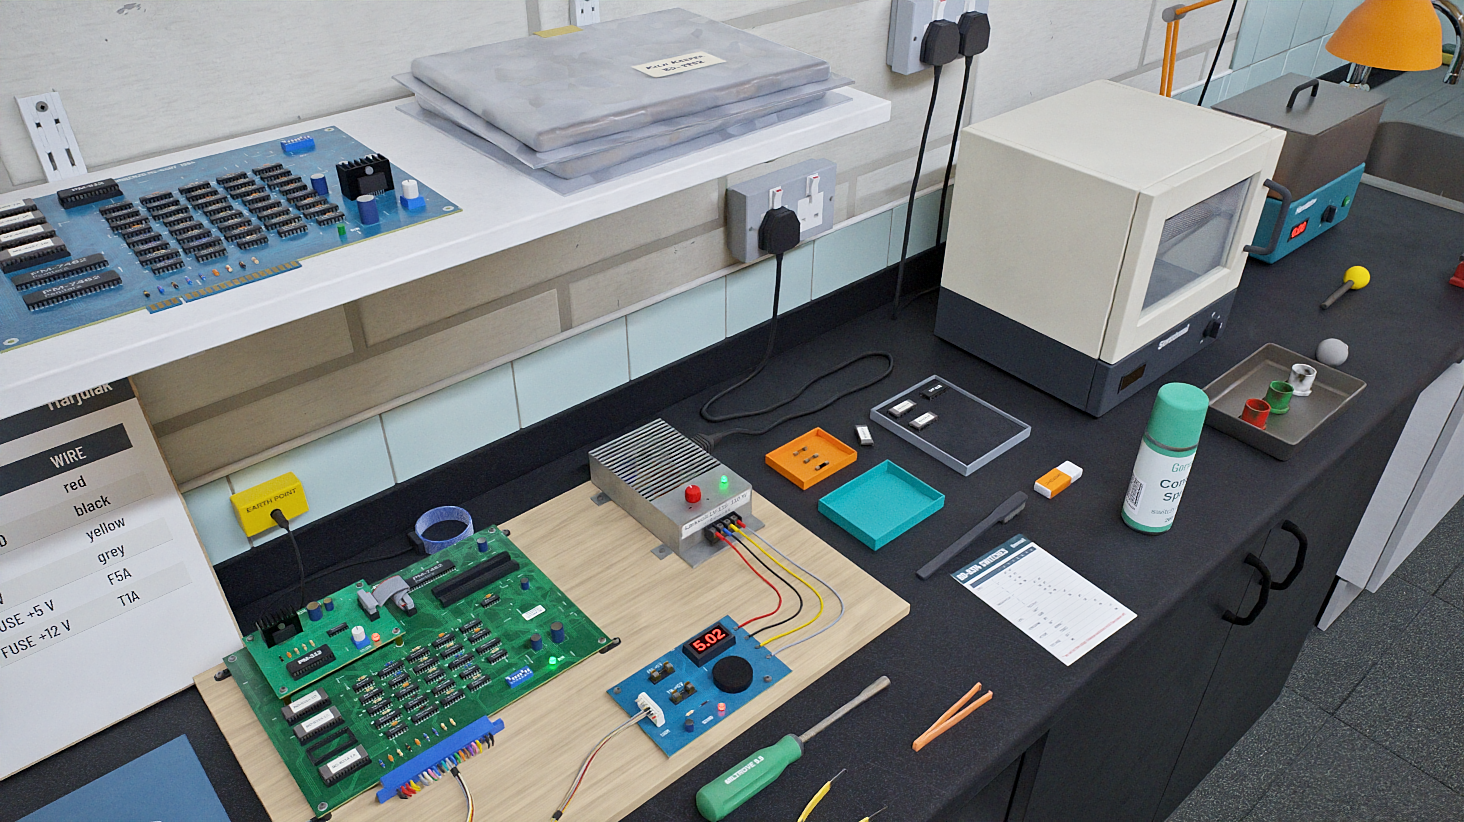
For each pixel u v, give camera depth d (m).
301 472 1.005
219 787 0.859
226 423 0.941
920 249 1.519
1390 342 1.437
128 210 0.698
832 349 1.416
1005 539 1.108
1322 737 1.996
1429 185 2.152
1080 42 1.566
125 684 0.905
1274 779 1.920
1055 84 1.572
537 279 1.097
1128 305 1.181
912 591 1.046
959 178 1.293
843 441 1.248
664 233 1.187
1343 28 1.247
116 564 0.878
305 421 0.993
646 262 1.189
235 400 0.937
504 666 0.932
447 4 0.902
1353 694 2.080
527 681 0.918
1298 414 1.289
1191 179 1.143
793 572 1.050
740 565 1.058
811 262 1.369
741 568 1.054
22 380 0.541
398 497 1.087
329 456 1.017
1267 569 1.228
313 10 0.831
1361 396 1.329
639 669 0.948
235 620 0.954
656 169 0.771
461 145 0.809
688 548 1.070
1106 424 1.278
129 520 0.876
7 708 0.850
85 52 0.742
